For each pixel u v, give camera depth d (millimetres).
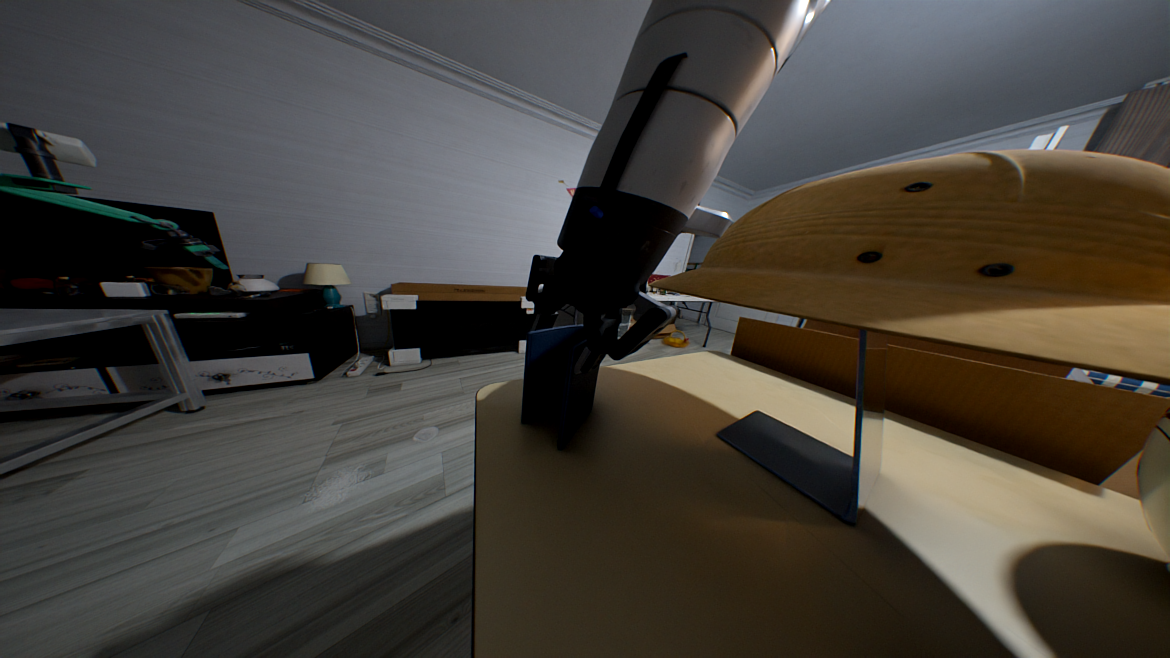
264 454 742
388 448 800
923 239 107
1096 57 1038
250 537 526
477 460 179
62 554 476
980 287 98
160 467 674
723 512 152
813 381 399
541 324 204
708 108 86
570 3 979
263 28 1060
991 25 947
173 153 1059
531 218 1848
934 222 105
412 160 1427
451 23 1096
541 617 101
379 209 1431
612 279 138
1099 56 1033
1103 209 86
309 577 469
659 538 135
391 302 1303
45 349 918
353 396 1081
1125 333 69
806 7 78
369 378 1251
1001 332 75
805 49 1096
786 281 133
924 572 127
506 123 1579
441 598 453
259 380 1052
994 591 121
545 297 178
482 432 209
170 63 989
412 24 1114
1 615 395
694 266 3719
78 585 435
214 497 604
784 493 170
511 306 1654
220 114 1081
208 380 981
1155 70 1075
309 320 1080
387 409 1006
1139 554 145
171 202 1097
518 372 1454
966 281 100
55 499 573
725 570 122
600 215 108
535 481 165
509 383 301
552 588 110
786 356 428
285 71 1123
